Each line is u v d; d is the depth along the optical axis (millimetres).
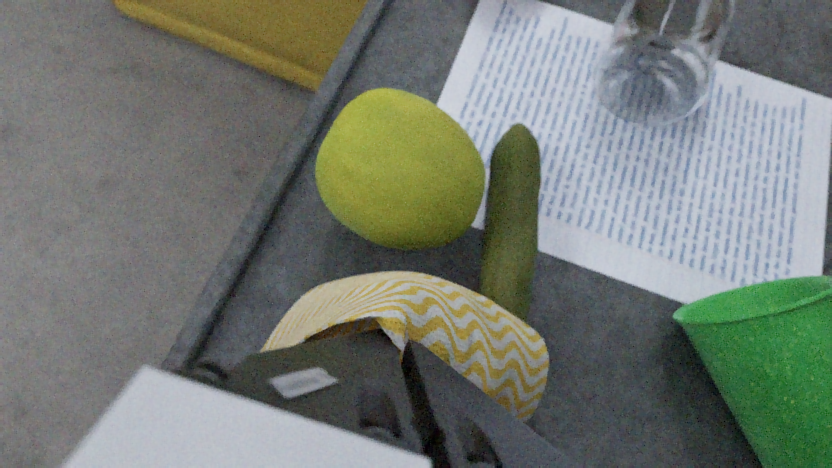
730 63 396
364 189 248
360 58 371
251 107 1253
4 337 1029
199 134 1217
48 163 1163
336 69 352
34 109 1206
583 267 329
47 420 984
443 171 251
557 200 344
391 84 366
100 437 54
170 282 1092
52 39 1275
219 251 1124
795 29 413
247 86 1272
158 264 1103
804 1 425
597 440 294
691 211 349
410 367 125
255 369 80
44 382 1007
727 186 358
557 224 338
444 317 175
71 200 1137
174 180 1172
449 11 392
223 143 1214
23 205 1125
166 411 60
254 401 70
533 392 261
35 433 975
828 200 361
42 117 1201
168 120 1223
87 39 1283
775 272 338
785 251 344
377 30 381
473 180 264
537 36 390
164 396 62
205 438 60
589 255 332
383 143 245
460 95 367
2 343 1025
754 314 249
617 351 312
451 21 389
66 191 1143
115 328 1052
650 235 340
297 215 326
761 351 253
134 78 1255
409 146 246
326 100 343
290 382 80
